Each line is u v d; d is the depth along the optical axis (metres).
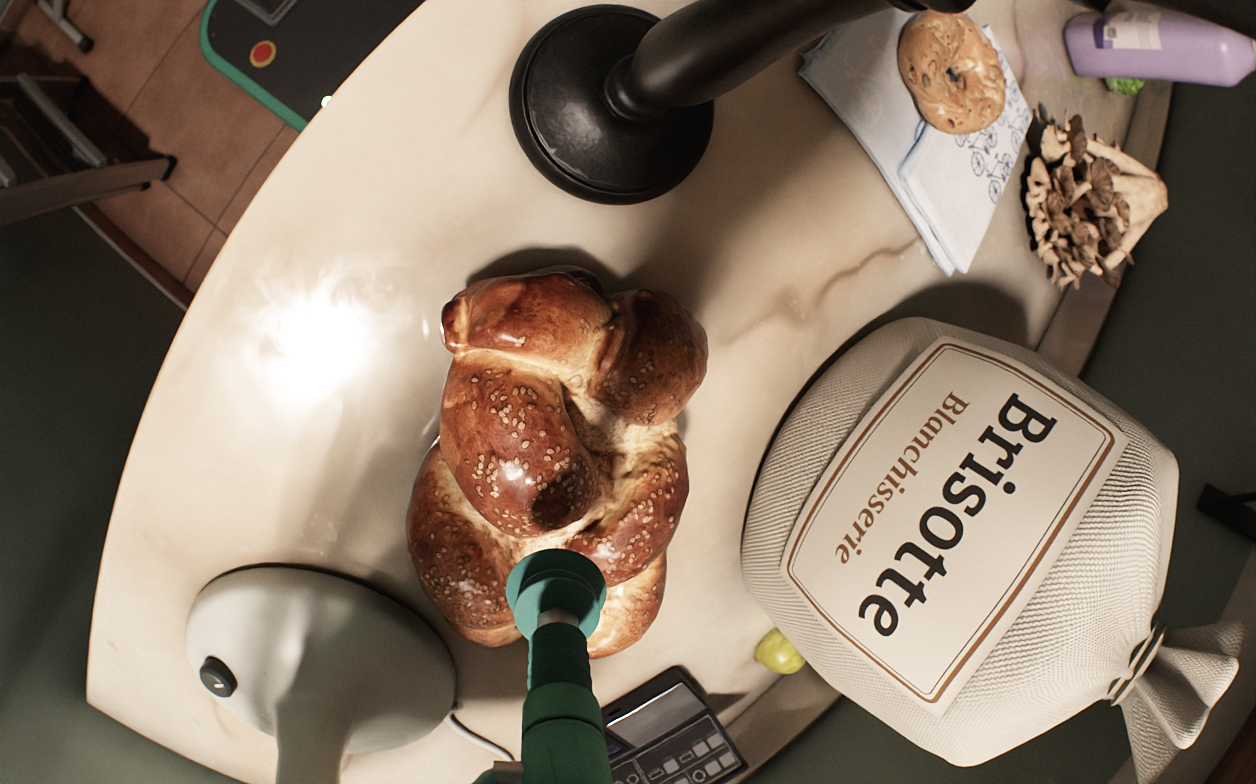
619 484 0.213
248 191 0.795
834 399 0.271
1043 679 0.130
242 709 0.204
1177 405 0.270
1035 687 0.131
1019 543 0.158
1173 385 0.279
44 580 0.211
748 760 0.389
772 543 0.276
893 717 0.191
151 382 0.542
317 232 0.180
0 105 0.340
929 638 0.170
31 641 0.161
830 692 0.383
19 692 0.120
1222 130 0.267
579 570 0.148
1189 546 0.213
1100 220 0.268
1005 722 0.142
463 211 0.201
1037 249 0.364
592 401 0.204
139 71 0.567
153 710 0.208
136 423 0.464
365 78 0.164
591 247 0.227
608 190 0.209
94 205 0.620
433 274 0.206
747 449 0.303
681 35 0.113
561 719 0.085
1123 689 0.126
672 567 0.316
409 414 0.223
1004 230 0.335
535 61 0.177
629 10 0.180
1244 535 0.171
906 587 0.187
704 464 0.295
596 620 0.140
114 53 0.510
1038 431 0.176
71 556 0.259
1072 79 0.320
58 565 0.237
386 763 0.297
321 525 0.223
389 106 0.173
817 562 0.233
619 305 0.208
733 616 0.360
